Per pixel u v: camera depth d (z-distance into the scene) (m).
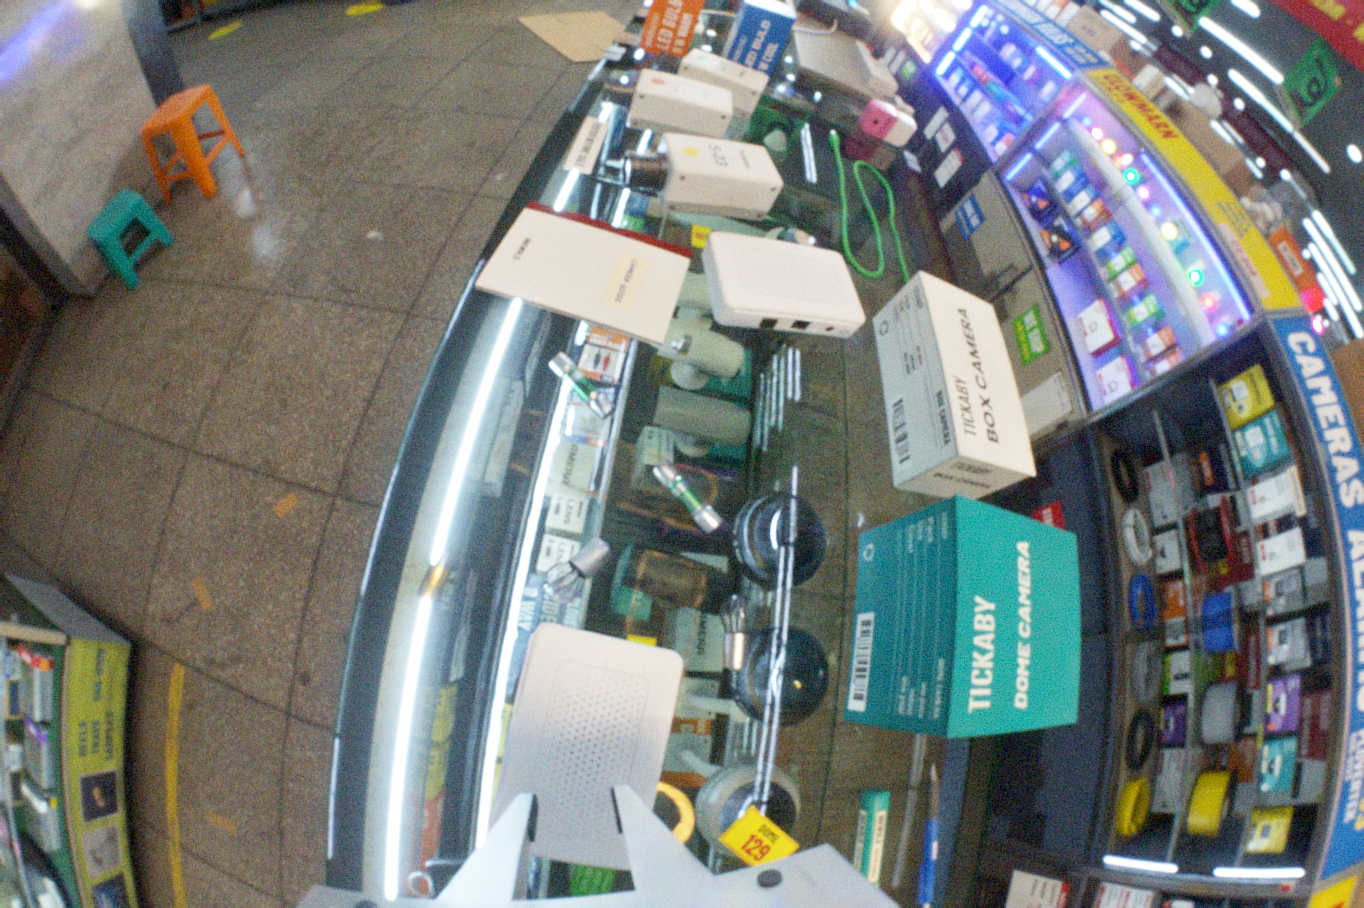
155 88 0.871
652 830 0.141
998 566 0.239
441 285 1.375
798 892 0.078
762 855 0.241
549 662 0.234
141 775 0.601
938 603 0.237
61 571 0.667
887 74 0.645
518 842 0.132
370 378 1.218
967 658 0.213
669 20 0.476
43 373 0.771
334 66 1.685
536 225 0.355
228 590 0.911
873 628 0.289
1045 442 1.267
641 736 0.231
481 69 1.866
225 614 0.887
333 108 1.559
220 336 1.108
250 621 0.908
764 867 0.090
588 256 0.356
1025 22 1.207
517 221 0.352
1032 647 0.227
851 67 0.674
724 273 0.355
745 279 0.359
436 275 1.383
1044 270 1.316
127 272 0.958
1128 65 0.967
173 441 0.964
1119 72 0.863
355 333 1.247
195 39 1.610
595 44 2.175
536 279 0.337
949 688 0.208
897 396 0.372
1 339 0.518
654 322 0.349
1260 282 0.509
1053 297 1.275
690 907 0.077
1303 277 0.426
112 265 0.891
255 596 0.934
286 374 1.145
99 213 0.813
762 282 0.362
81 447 0.810
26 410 0.701
